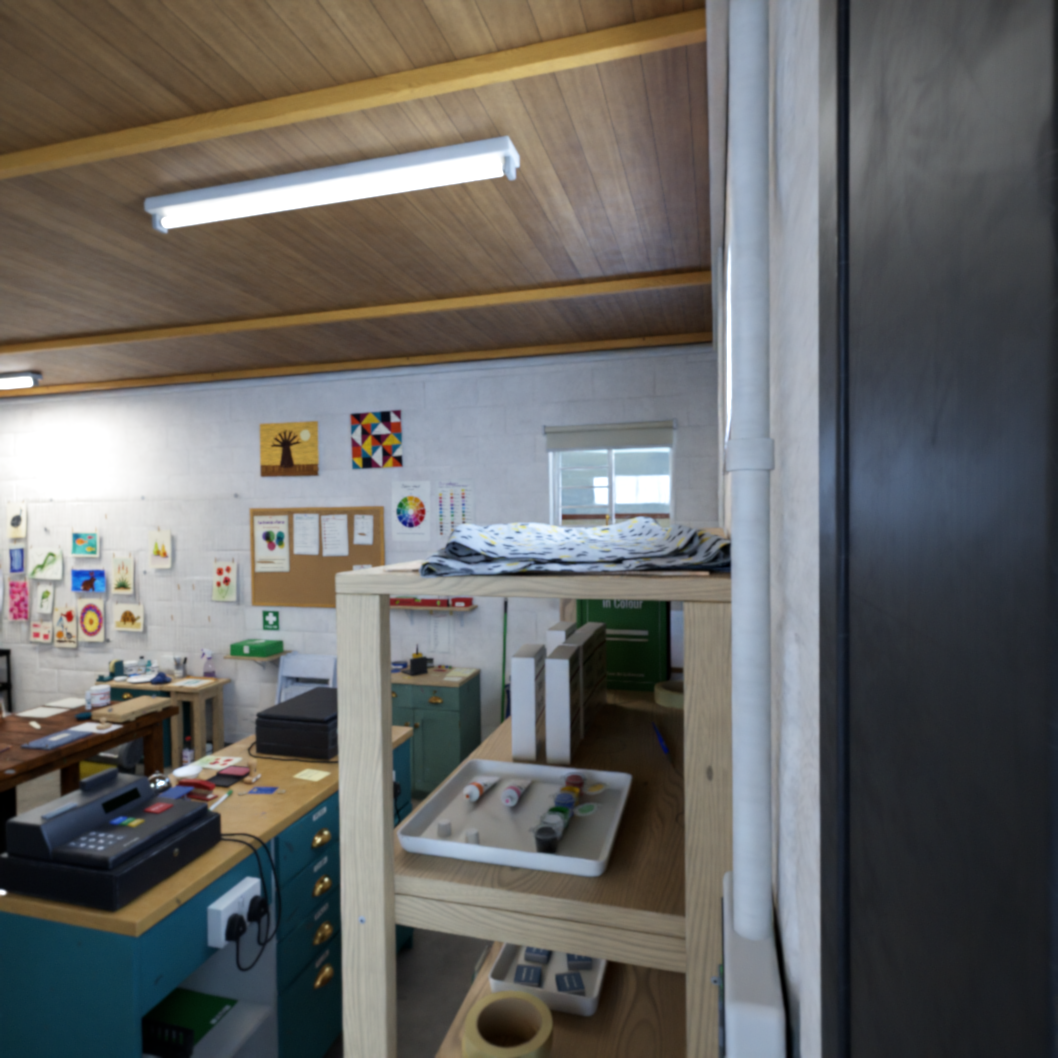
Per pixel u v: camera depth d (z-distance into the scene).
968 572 0.089
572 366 4.348
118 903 1.520
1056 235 0.066
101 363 4.448
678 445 4.181
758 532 0.337
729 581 0.505
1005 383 0.077
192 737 5.110
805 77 0.257
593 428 4.250
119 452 5.372
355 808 0.597
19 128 1.782
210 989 2.034
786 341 0.320
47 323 3.537
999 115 0.079
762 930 0.342
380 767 0.590
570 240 2.542
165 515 5.263
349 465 4.811
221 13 1.385
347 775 0.599
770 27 0.393
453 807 0.744
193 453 5.179
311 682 4.943
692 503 4.167
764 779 0.341
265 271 2.825
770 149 0.380
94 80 1.591
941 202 0.099
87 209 2.247
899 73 0.121
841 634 0.175
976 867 0.087
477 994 0.904
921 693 0.110
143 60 1.523
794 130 0.300
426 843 0.640
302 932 2.075
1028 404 0.071
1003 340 0.078
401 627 4.734
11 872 1.604
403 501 4.697
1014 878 0.076
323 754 2.461
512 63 1.496
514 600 4.501
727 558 0.553
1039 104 0.069
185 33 1.440
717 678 0.509
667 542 0.605
